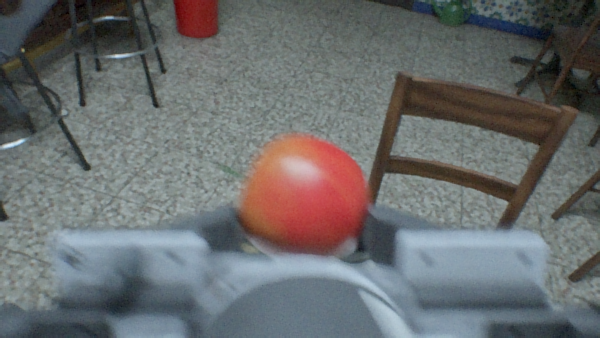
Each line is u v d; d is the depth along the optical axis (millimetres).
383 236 170
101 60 2264
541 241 118
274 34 2763
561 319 113
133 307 113
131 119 1911
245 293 86
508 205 885
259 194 165
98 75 2151
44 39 2085
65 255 117
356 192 172
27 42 1996
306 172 164
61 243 117
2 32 340
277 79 2332
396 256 127
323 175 165
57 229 1417
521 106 785
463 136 2125
